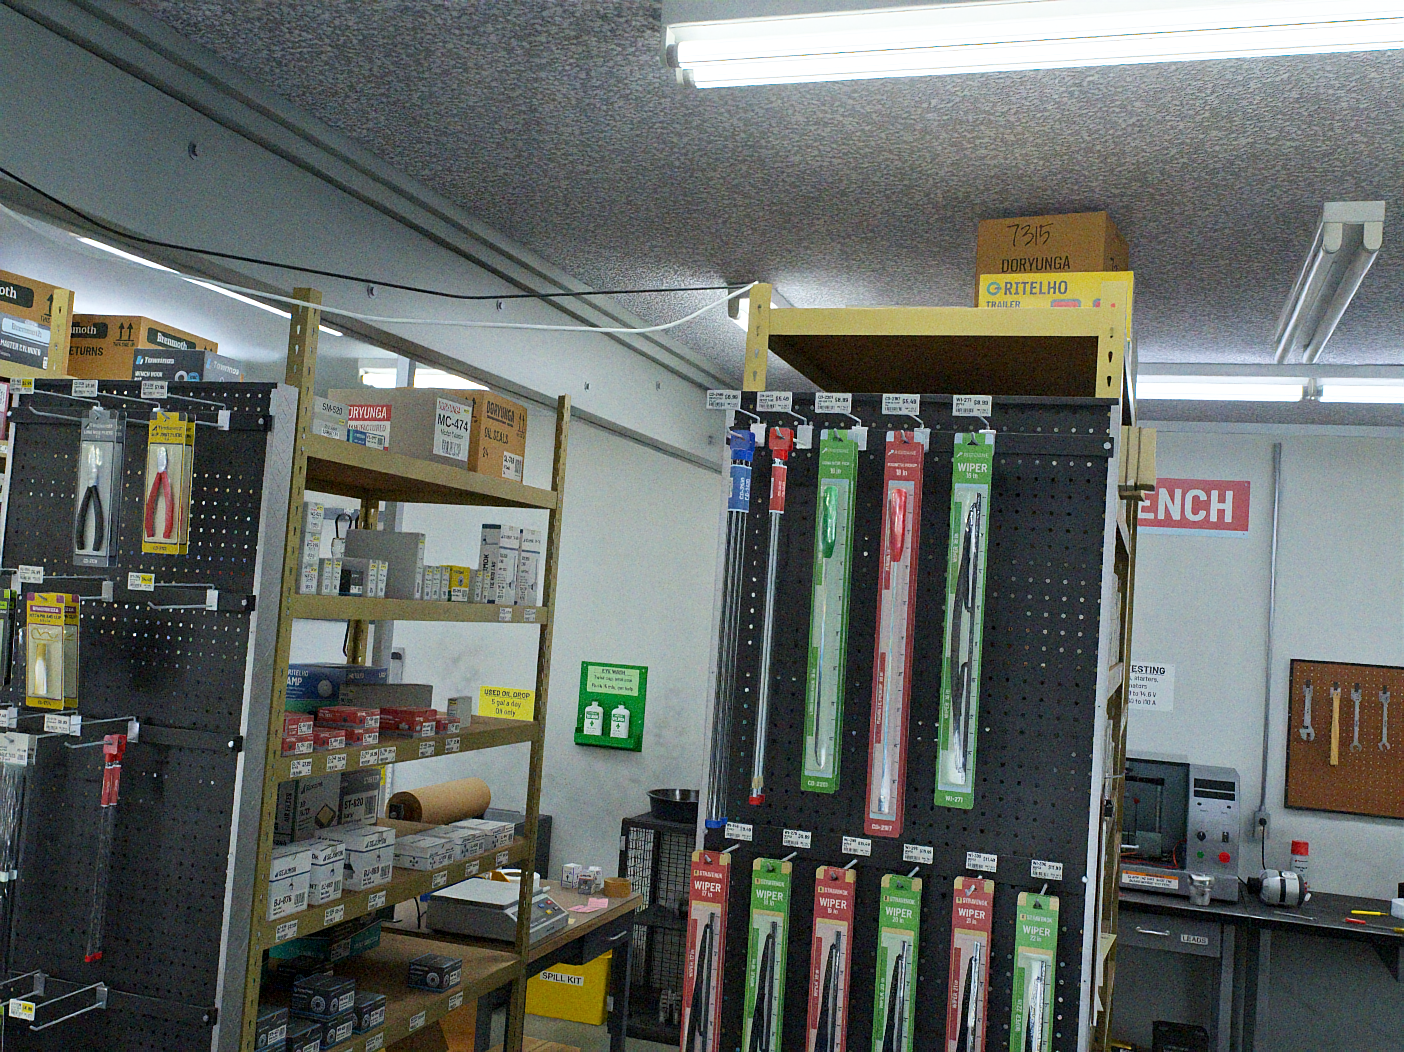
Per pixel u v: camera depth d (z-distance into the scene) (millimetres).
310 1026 2750
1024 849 2026
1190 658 5680
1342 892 5430
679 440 5032
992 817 2044
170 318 5042
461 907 3791
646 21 2168
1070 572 2038
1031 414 2075
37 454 2669
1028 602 2054
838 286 3823
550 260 3761
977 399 1890
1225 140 2503
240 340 5411
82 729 2554
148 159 2373
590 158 2864
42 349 3918
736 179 2934
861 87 2376
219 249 2561
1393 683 5413
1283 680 5562
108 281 4460
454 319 3412
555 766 6533
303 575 2629
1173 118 2416
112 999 2484
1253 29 1815
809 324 2274
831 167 2811
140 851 2517
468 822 3533
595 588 6545
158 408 2557
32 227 1902
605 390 4348
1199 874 5014
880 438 2124
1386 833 5399
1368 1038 5359
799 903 2125
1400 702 5399
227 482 2524
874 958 2082
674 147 2757
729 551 2083
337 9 2207
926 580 2105
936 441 2096
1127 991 5650
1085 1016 1976
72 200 2214
